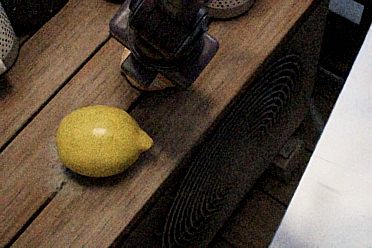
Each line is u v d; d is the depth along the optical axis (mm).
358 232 554
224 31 675
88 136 545
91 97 650
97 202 588
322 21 993
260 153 1078
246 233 1309
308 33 959
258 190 1356
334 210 567
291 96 1061
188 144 609
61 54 684
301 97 1178
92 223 578
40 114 646
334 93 1459
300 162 1359
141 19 402
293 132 1306
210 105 629
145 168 601
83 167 557
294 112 1200
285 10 681
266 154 1143
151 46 450
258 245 1292
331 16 1480
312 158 596
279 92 976
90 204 588
